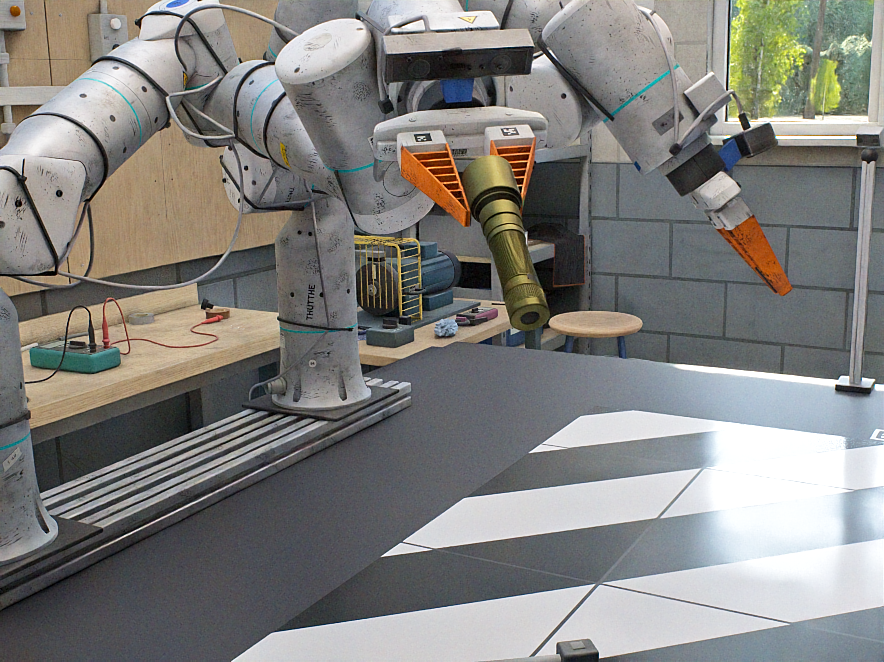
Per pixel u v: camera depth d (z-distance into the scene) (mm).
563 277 4120
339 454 1595
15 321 1135
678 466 1510
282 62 1029
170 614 1106
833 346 3966
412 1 1012
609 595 1126
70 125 1133
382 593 1142
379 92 1037
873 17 3729
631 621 1069
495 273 3684
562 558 1219
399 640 1042
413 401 1865
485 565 1205
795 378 1959
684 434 1650
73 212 1105
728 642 1023
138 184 2694
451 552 1242
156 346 2453
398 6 1016
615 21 1089
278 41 1448
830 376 3993
